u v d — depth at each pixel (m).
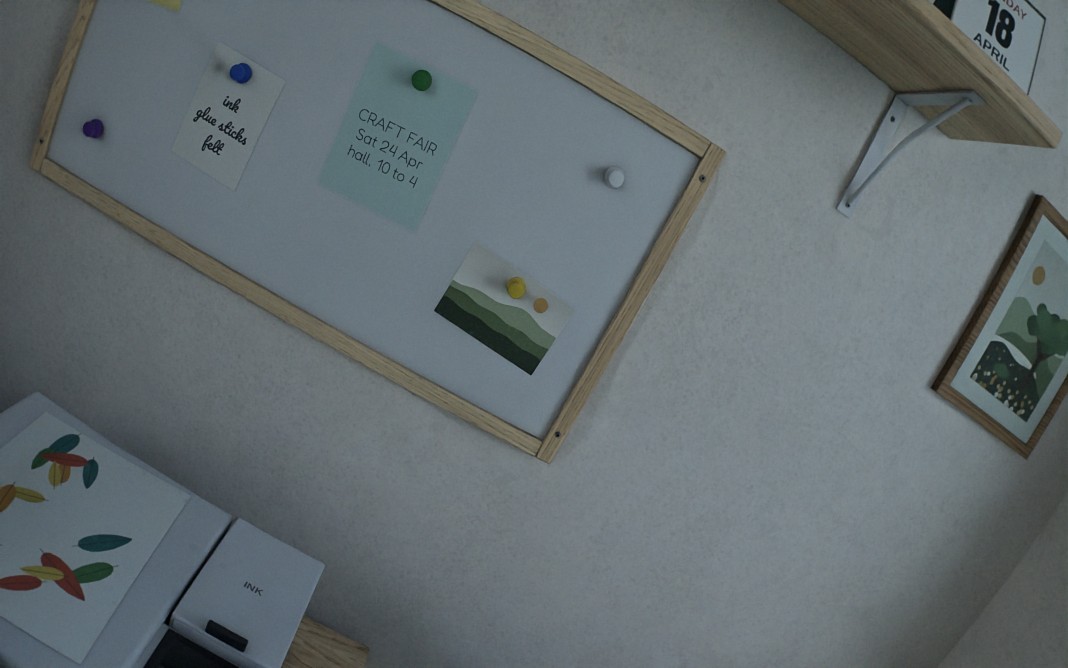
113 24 0.680
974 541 0.859
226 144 0.718
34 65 0.700
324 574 0.882
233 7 0.677
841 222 0.739
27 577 0.491
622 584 0.876
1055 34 0.661
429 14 0.680
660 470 0.828
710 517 0.846
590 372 0.777
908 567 0.870
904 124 0.705
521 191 0.729
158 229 0.741
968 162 0.713
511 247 0.746
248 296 0.761
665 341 0.782
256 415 0.819
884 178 0.723
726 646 0.907
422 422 0.816
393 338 0.777
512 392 0.792
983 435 0.811
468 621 0.898
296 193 0.734
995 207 0.726
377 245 0.748
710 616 0.891
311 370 0.801
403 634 0.908
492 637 0.905
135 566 0.585
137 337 0.795
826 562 0.866
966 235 0.737
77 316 0.789
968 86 0.543
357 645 0.872
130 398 0.819
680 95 0.707
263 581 0.675
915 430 0.809
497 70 0.695
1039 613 0.787
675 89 0.705
